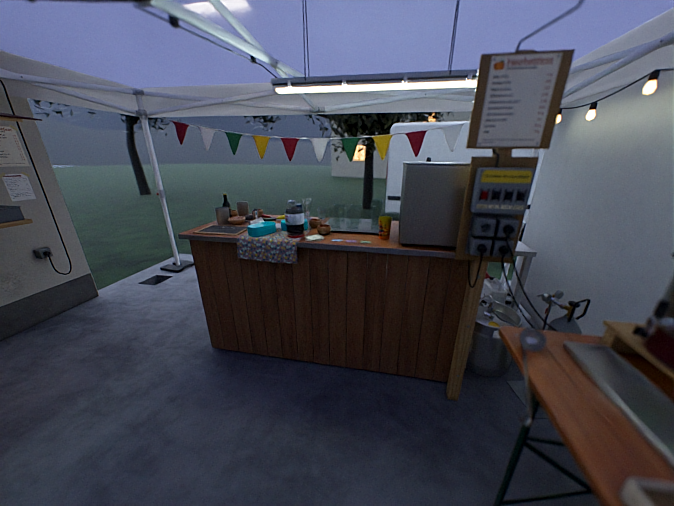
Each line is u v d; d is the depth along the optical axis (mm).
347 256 1493
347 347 1701
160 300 2598
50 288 2276
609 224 1490
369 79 1397
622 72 1469
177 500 1086
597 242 1566
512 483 1154
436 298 1466
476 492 1122
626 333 841
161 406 1494
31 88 1940
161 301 2580
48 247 2253
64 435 1334
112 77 2404
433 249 1344
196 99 2605
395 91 2270
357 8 1599
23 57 1881
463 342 1401
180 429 1369
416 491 1123
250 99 2552
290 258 1465
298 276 1582
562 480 1167
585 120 1737
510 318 1795
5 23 1568
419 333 1565
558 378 774
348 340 1680
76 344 1979
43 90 2006
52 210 2262
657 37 1278
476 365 1726
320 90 1471
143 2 728
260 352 1859
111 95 2474
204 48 2031
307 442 1312
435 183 1245
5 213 1790
